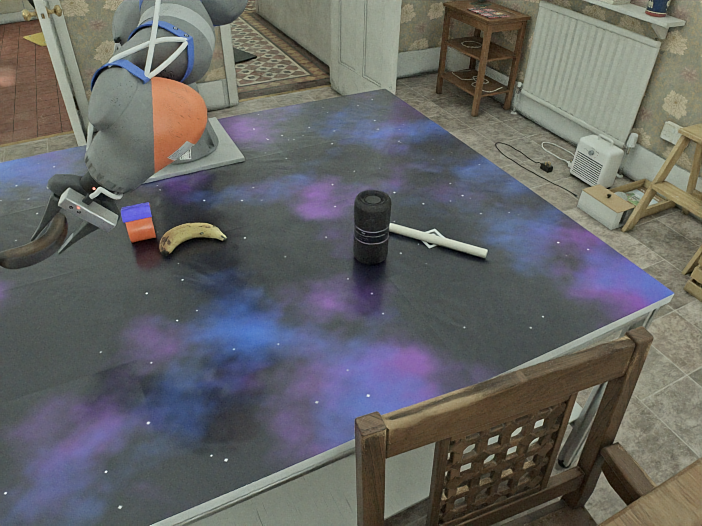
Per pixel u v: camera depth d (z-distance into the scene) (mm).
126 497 771
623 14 2753
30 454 820
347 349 1006
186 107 792
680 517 739
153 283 1142
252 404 906
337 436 860
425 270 1189
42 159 1570
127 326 1042
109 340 1012
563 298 1123
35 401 898
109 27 3056
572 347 1046
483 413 754
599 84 2949
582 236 1299
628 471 892
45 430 855
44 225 885
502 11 3375
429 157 1601
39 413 880
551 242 1278
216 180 1480
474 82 3685
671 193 2379
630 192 2858
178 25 858
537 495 969
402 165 1560
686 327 2076
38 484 781
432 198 1422
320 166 1548
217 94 3575
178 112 785
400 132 1731
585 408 1436
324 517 1253
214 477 800
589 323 1066
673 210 2744
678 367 1916
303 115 1824
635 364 834
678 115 2640
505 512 959
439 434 743
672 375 1886
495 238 1287
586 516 1052
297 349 1004
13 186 1448
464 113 3645
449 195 1435
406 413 710
